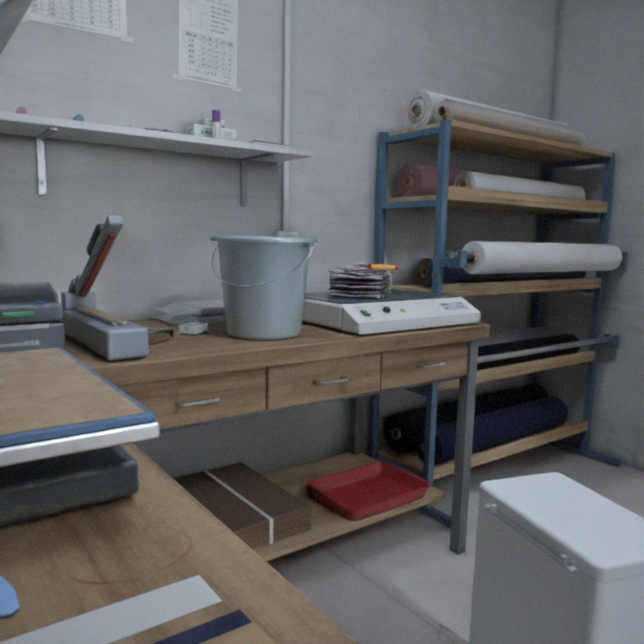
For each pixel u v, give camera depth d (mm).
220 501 1803
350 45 2240
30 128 1519
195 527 537
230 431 2154
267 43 2034
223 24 1930
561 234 3043
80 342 1396
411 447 2476
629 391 2813
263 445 2249
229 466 2082
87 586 442
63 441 475
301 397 1518
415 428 2470
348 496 2022
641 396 2768
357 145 2323
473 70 2653
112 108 1761
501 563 1154
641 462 2790
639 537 1004
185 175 1924
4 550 490
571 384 3058
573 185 2969
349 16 2219
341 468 2280
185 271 1968
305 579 1840
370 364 1645
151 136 1624
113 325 1278
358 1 2234
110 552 491
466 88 2642
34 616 406
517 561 1105
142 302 1896
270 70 2054
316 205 2246
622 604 936
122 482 572
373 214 2419
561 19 2954
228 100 1977
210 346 1432
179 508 574
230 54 1958
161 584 447
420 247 2604
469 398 1922
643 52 2647
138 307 1890
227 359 1350
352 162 2319
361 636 1578
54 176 1693
